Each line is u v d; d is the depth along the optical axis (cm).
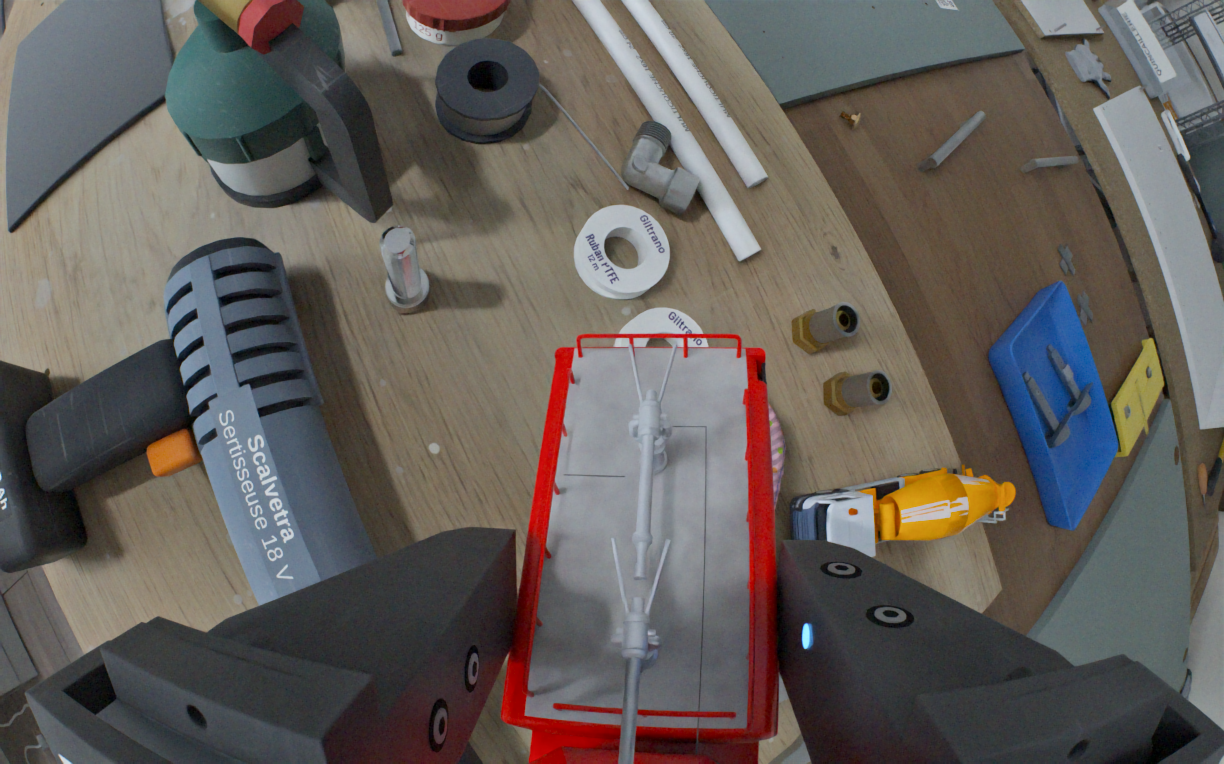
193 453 22.9
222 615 25.7
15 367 19.0
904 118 53.5
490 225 32.1
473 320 31.3
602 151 34.4
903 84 54.3
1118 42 94.5
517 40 33.6
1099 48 85.7
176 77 18.6
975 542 40.2
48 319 23.3
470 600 9.1
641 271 32.5
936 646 7.2
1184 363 78.0
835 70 49.1
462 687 8.5
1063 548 55.5
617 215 32.5
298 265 28.8
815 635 9.1
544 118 33.5
